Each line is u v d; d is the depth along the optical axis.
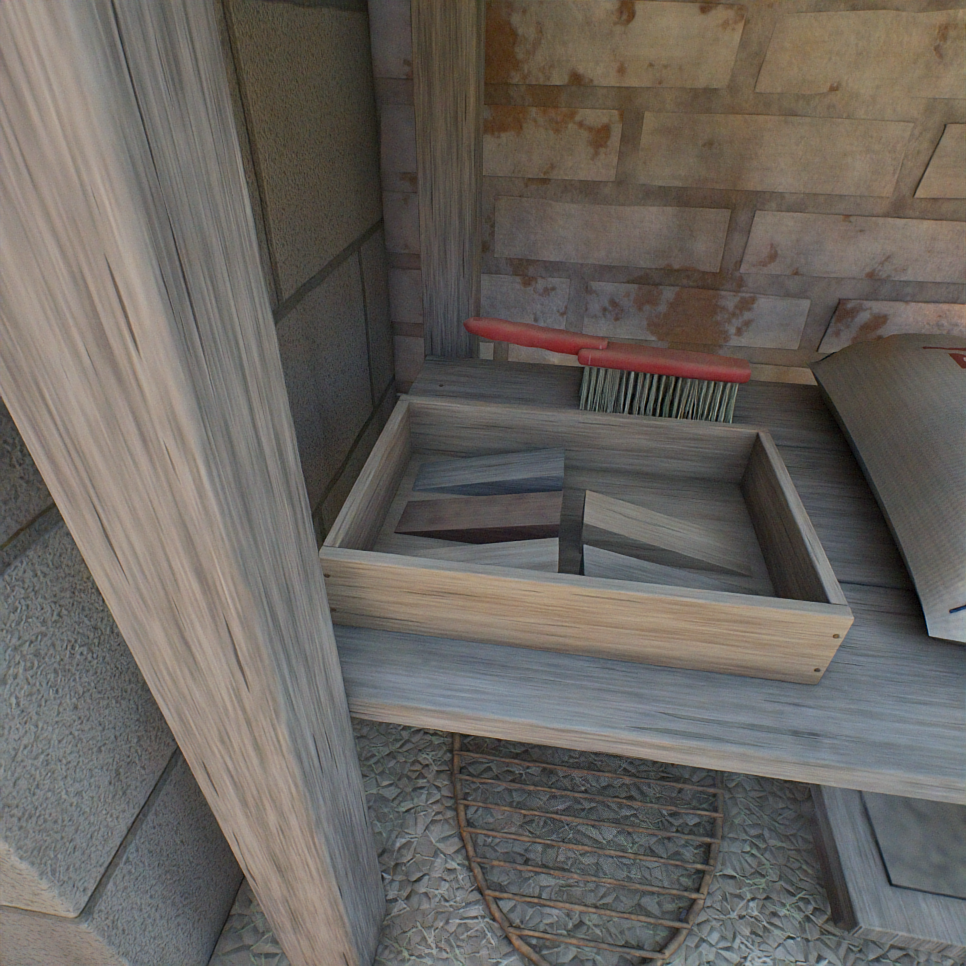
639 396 0.601
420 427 0.519
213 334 0.174
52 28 0.117
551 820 0.581
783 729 0.336
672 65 0.626
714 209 0.699
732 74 0.625
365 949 0.451
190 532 0.195
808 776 0.329
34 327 0.158
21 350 0.162
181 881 0.431
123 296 0.149
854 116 0.632
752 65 0.619
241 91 0.409
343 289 0.634
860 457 0.515
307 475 0.587
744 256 0.723
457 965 0.489
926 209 0.672
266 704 0.249
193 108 0.155
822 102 0.628
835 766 0.321
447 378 0.669
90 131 0.127
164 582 0.212
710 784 0.613
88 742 0.324
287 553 0.240
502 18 0.623
